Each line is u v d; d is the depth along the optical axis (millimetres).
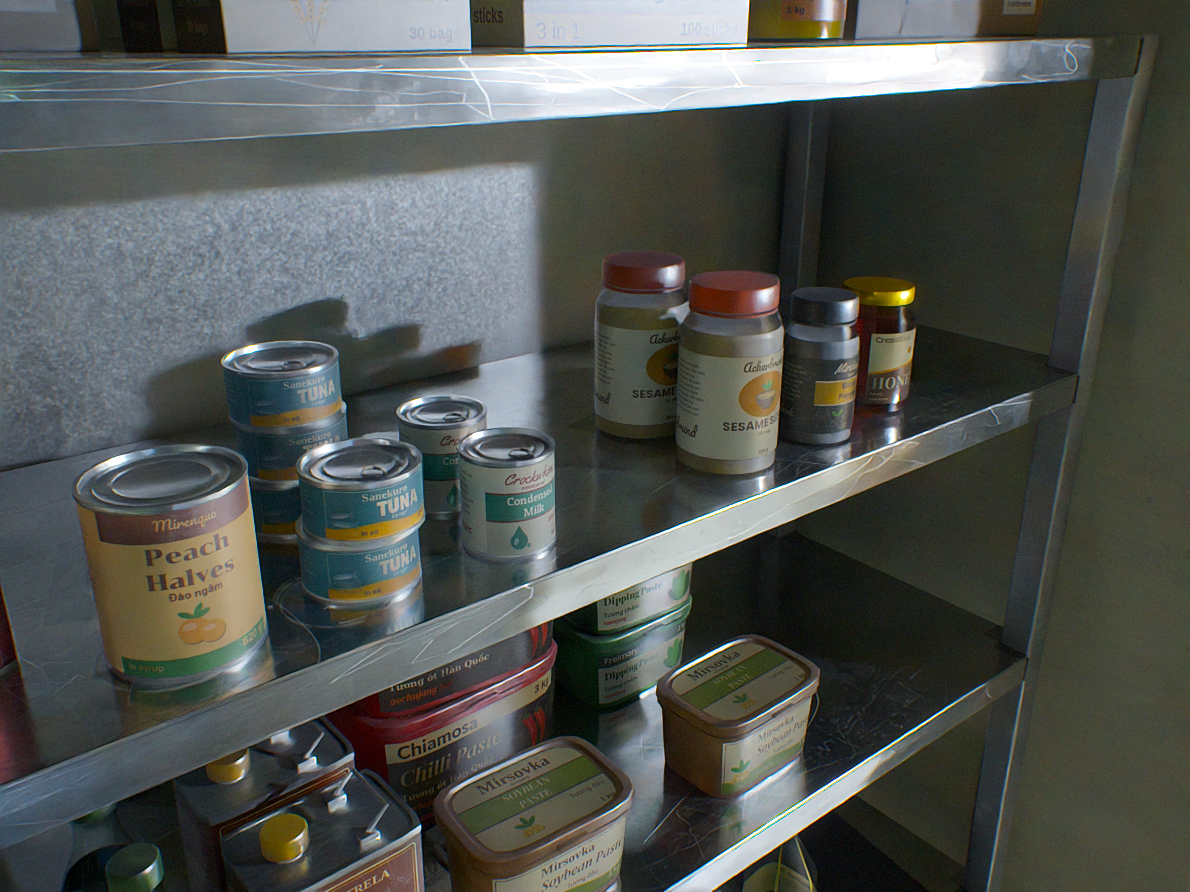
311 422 797
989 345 1323
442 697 1043
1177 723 1334
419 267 1170
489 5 732
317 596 739
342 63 566
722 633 1405
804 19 854
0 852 1041
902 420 1075
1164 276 1220
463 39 639
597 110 681
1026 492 1308
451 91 611
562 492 910
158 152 966
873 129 1474
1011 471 1430
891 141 1456
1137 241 1234
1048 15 1255
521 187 1225
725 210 1447
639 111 704
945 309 1451
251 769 870
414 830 807
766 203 1495
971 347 1314
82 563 791
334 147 1069
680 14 776
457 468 854
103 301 973
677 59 710
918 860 1587
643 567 838
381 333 1164
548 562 793
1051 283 1326
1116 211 1161
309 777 865
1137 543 1318
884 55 843
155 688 644
